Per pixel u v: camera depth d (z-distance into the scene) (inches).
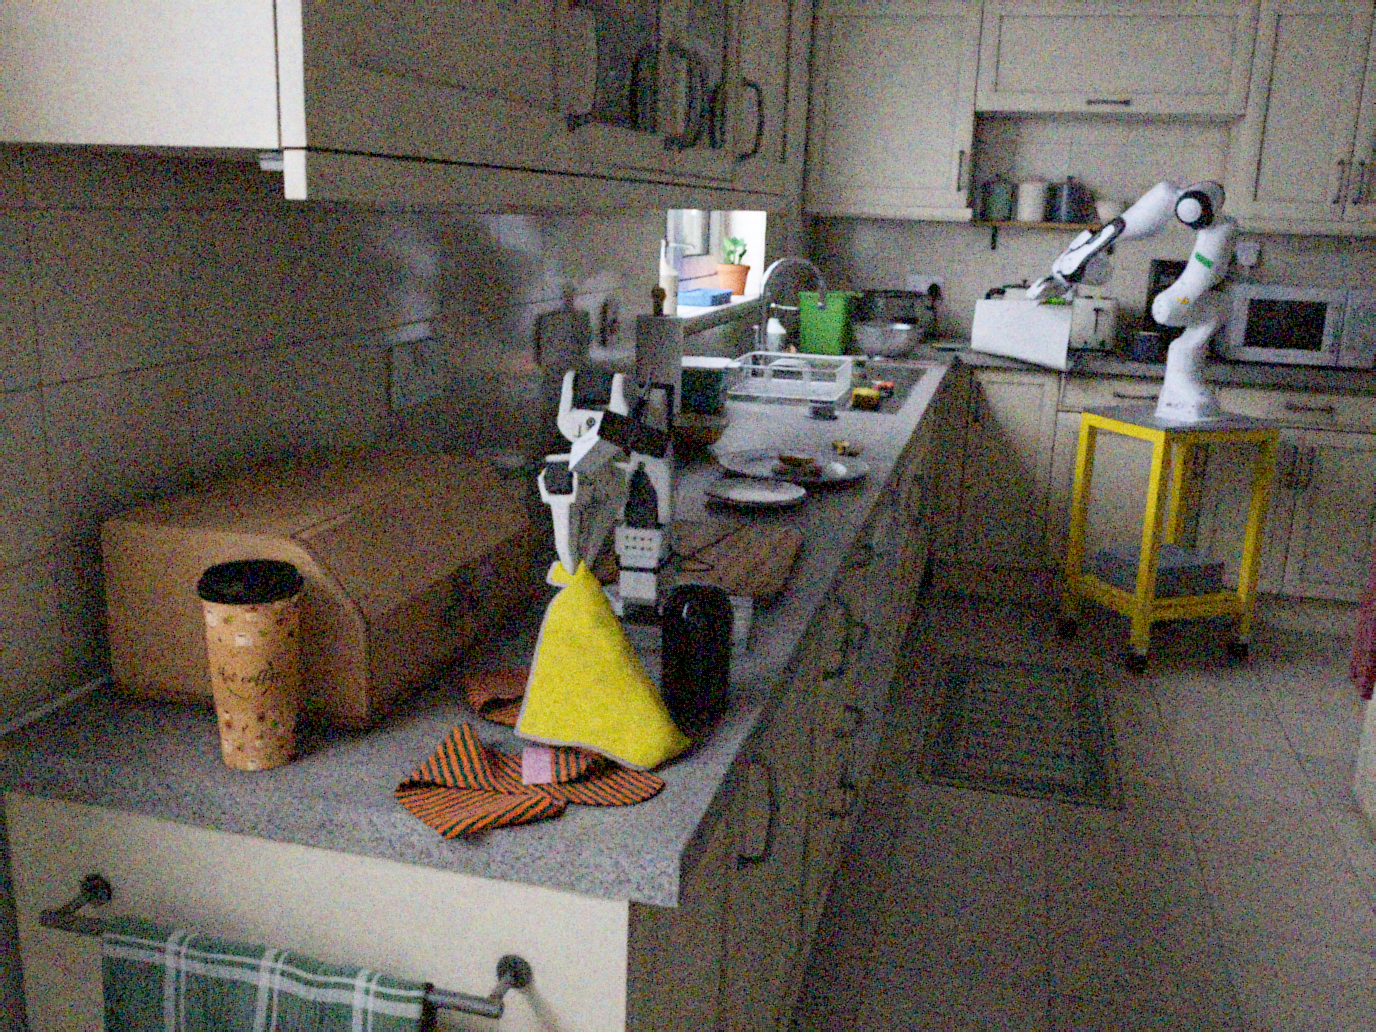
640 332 100.94
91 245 44.58
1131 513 173.05
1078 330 177.85
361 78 37.67
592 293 97.25
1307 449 165.21
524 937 38.10
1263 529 156.32
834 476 87.65
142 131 36.27
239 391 53.97
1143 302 187.47
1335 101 164.77
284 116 35.10
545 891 37.55
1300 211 168.39
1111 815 117.80
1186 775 126.93
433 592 47.81
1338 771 129.10
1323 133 165.94
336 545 44.09
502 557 54.17
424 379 70.07
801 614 58.17
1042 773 125.69
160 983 39.11
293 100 34.93
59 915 39.98
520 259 82.72
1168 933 98.50
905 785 122.52
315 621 43.09
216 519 44.89
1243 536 169.97
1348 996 91.16
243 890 40.47
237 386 53.80
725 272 152.50
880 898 102.11
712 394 112.94
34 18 36.35
